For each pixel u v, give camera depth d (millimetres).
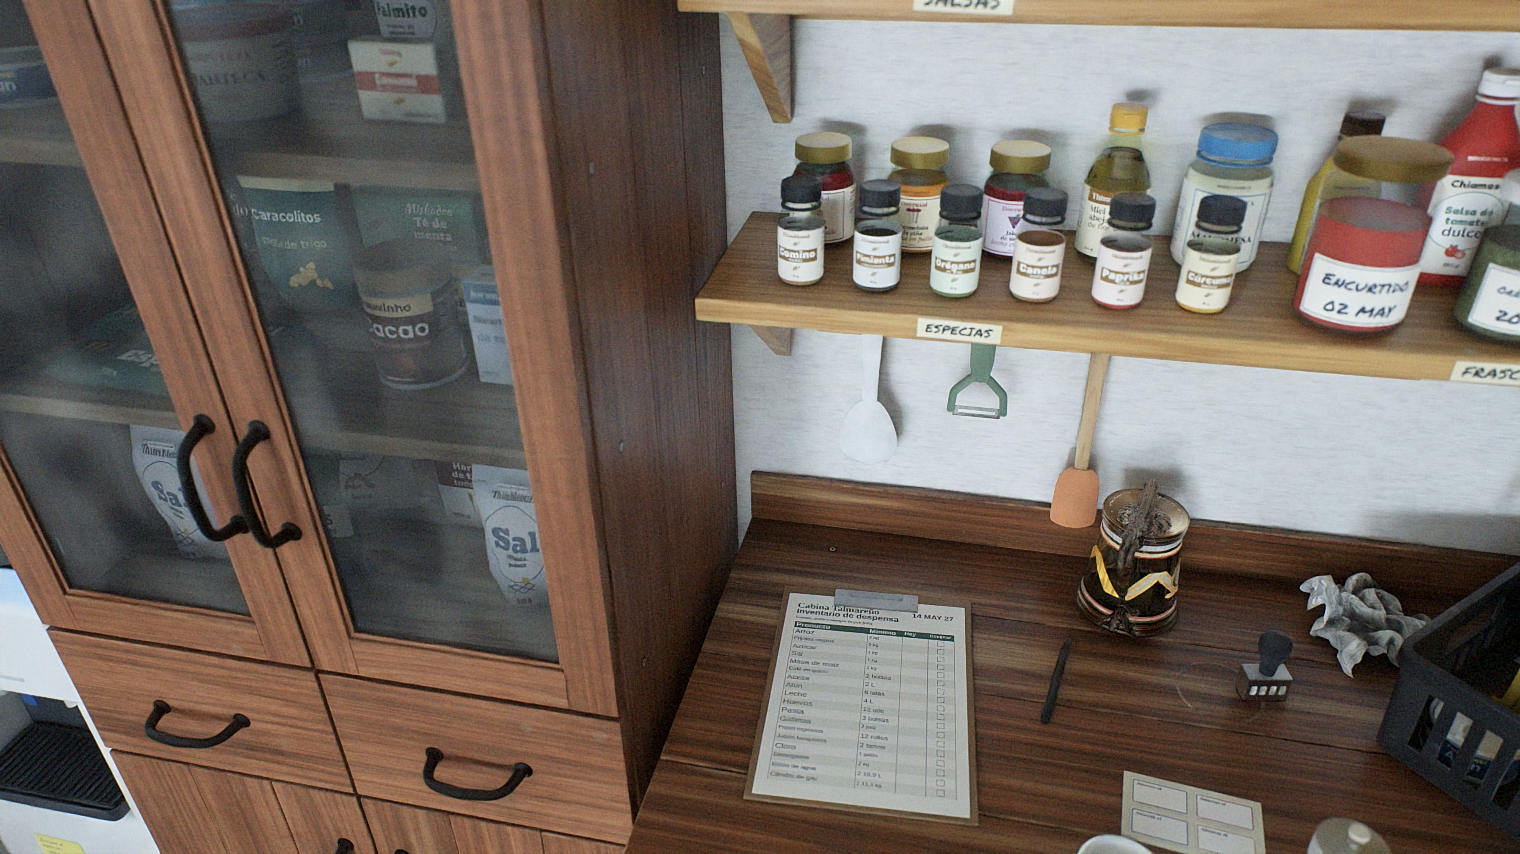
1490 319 858
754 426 1338
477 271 954
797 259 977
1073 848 954
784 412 1317
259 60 848
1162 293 966
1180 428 1207
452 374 993
